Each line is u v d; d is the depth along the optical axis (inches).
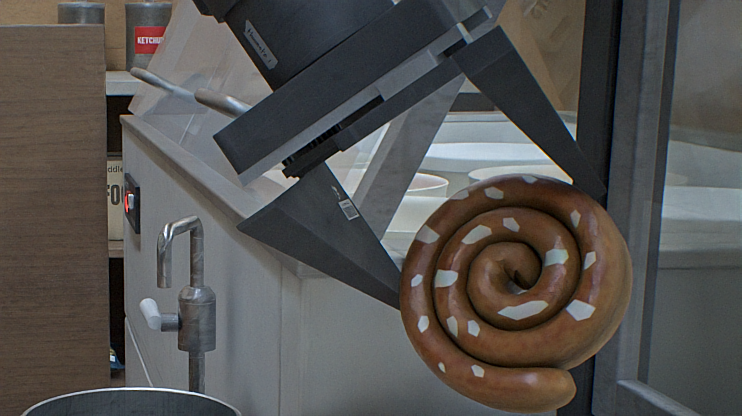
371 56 18.58
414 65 18.23
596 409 26.99
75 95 75.50
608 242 20.04
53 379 79.22
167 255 34.49
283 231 20.33
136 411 36.51
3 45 74.35
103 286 78.29
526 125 19.10
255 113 19.46
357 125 18.80
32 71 74.89
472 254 21.14
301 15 18.92
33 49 74.61
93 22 137.94
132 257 70.76
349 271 21.32
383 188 27.93
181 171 47.27
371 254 21.90
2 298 77.67
